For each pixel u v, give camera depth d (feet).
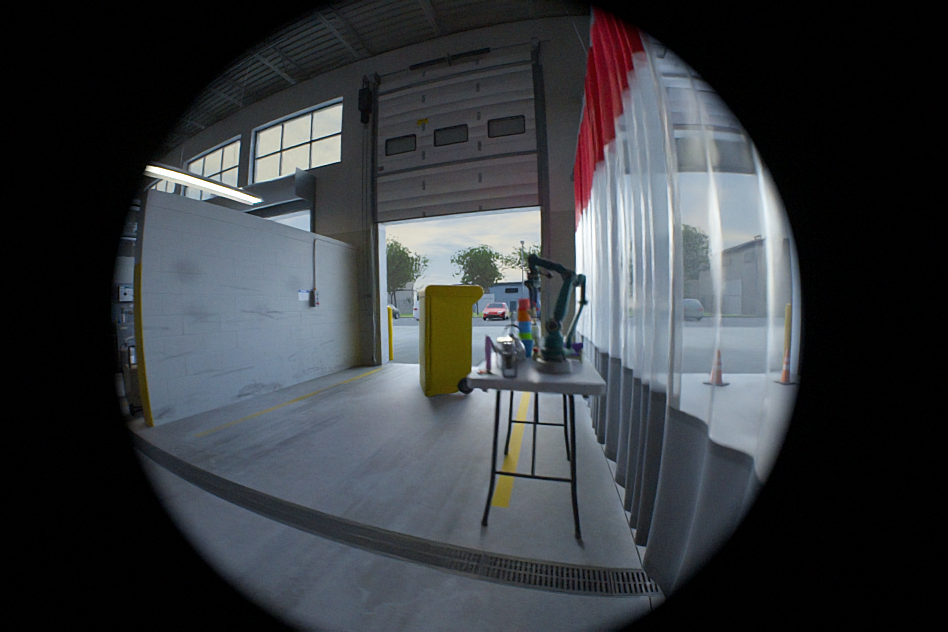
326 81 18.154
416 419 9.110
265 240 11.750
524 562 3.692
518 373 4.328
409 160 16.486
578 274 5.277
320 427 8.440
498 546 4.012
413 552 3.916
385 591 3.235
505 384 3.957
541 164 14.504
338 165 18.113
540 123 14.601
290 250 13.064
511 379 3.973
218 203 19.128
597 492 5.180
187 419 8.468
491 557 3.838
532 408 9.953
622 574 3.346
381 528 4.397
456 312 11.470
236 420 8.700
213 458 6.232
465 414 9.491
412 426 8.565
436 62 15.459
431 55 16.009
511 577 3.452
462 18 14.480
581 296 5.406
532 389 3.860
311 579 3.317
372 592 3.208
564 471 5.987
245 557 3.503
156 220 7.612
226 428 8.030
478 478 5.848
